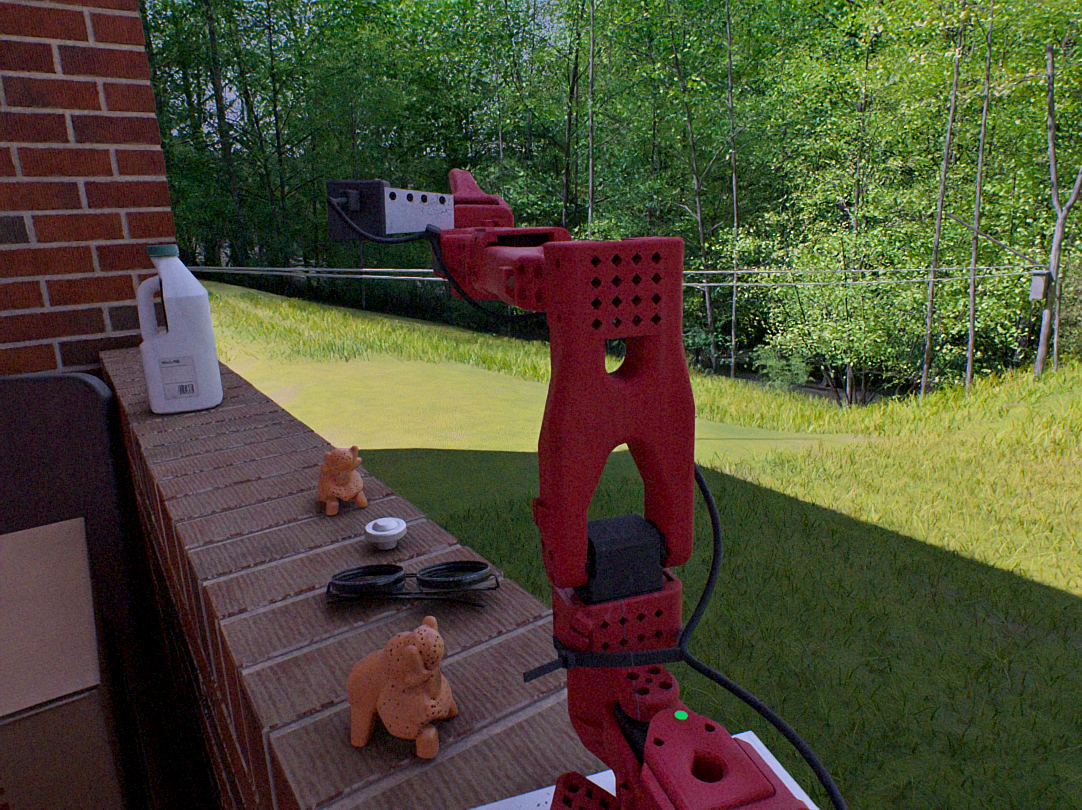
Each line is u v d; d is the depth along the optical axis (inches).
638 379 10.82
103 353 63.30
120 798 27.85
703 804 8.98
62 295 62.13
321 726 15.65
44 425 48.01
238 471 31.92
